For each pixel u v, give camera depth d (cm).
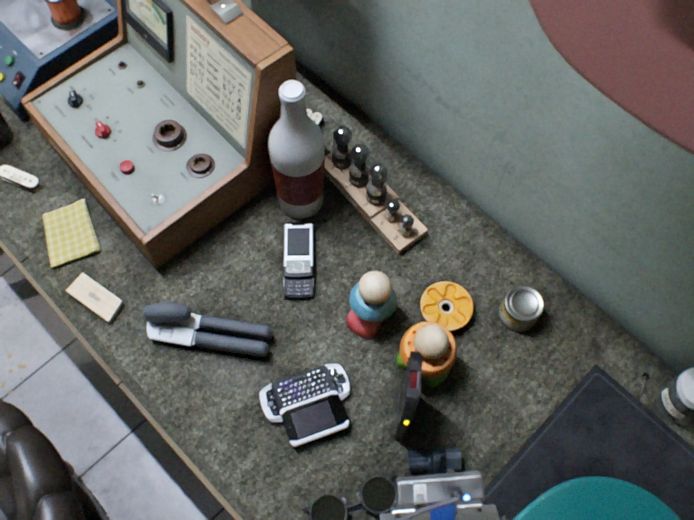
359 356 107.6
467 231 117.2
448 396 105.0
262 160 111.9
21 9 125.2
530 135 97.0
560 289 112.9
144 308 104.9
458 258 115.0
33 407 183.7
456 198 120.0
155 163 111.7
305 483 99.3
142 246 107.9
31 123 125.7
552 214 105.2
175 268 113.5
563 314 111.0
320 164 106.1
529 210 109.0
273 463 100.4
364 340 108.7
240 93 102.9
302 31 124.6
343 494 98.7
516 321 106.4
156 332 106.7
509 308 106.5
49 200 118.7
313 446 101.5
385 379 106.0
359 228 117.2
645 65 57.5
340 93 129.2
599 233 99.7
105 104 116.7
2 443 103.1
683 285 93.3
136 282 112.3
